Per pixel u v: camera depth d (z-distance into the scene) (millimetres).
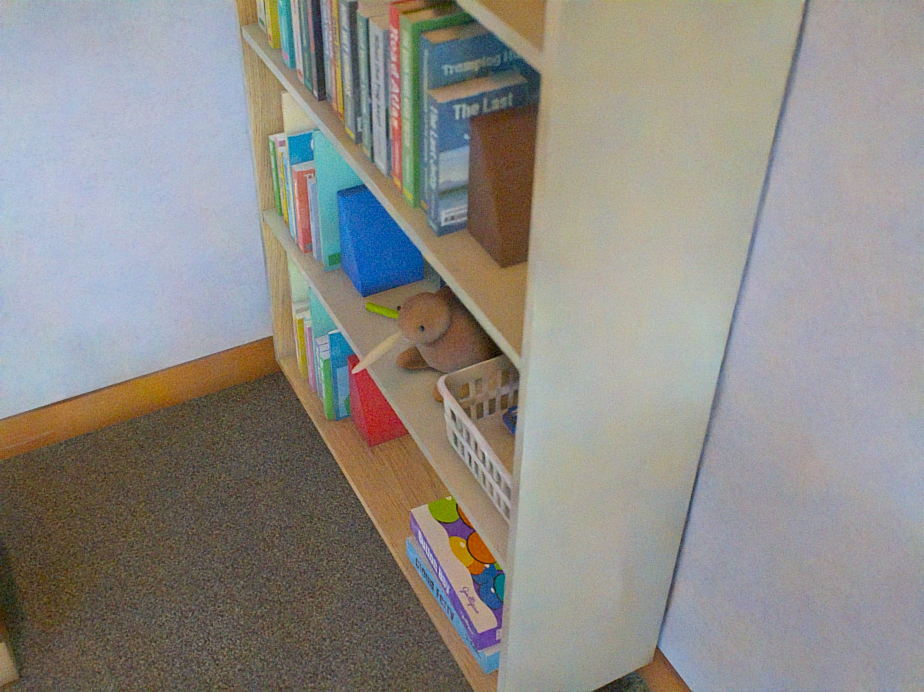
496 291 1252
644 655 1683
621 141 1013
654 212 1092
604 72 954
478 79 1249
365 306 1767
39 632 1807
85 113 1770
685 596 1585
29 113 1727
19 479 2050
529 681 1556
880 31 969
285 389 2243
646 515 1436
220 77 1843
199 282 2070
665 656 1696
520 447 1229
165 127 1850
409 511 1899
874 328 1084
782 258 1176
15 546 1935
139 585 1880
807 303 1161
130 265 1977
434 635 1819
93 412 2118
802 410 1222
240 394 2230
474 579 1663
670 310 1199
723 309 1245
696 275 1184
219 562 1920
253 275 2119
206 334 2150
